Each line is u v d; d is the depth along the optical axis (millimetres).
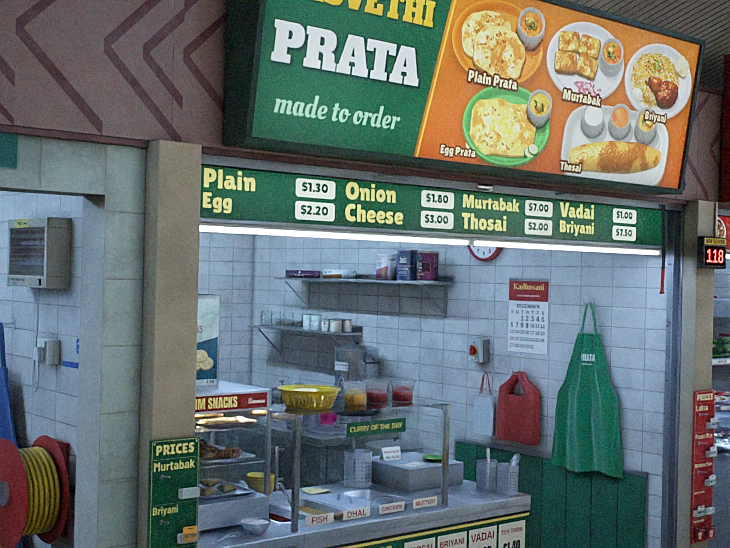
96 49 3113
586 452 5448
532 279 5777
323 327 6840
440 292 6327
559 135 4214
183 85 3300
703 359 5059
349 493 4567
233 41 3346
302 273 7058
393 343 6639
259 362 7753
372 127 3606
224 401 3828
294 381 7422
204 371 3889
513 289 5882
